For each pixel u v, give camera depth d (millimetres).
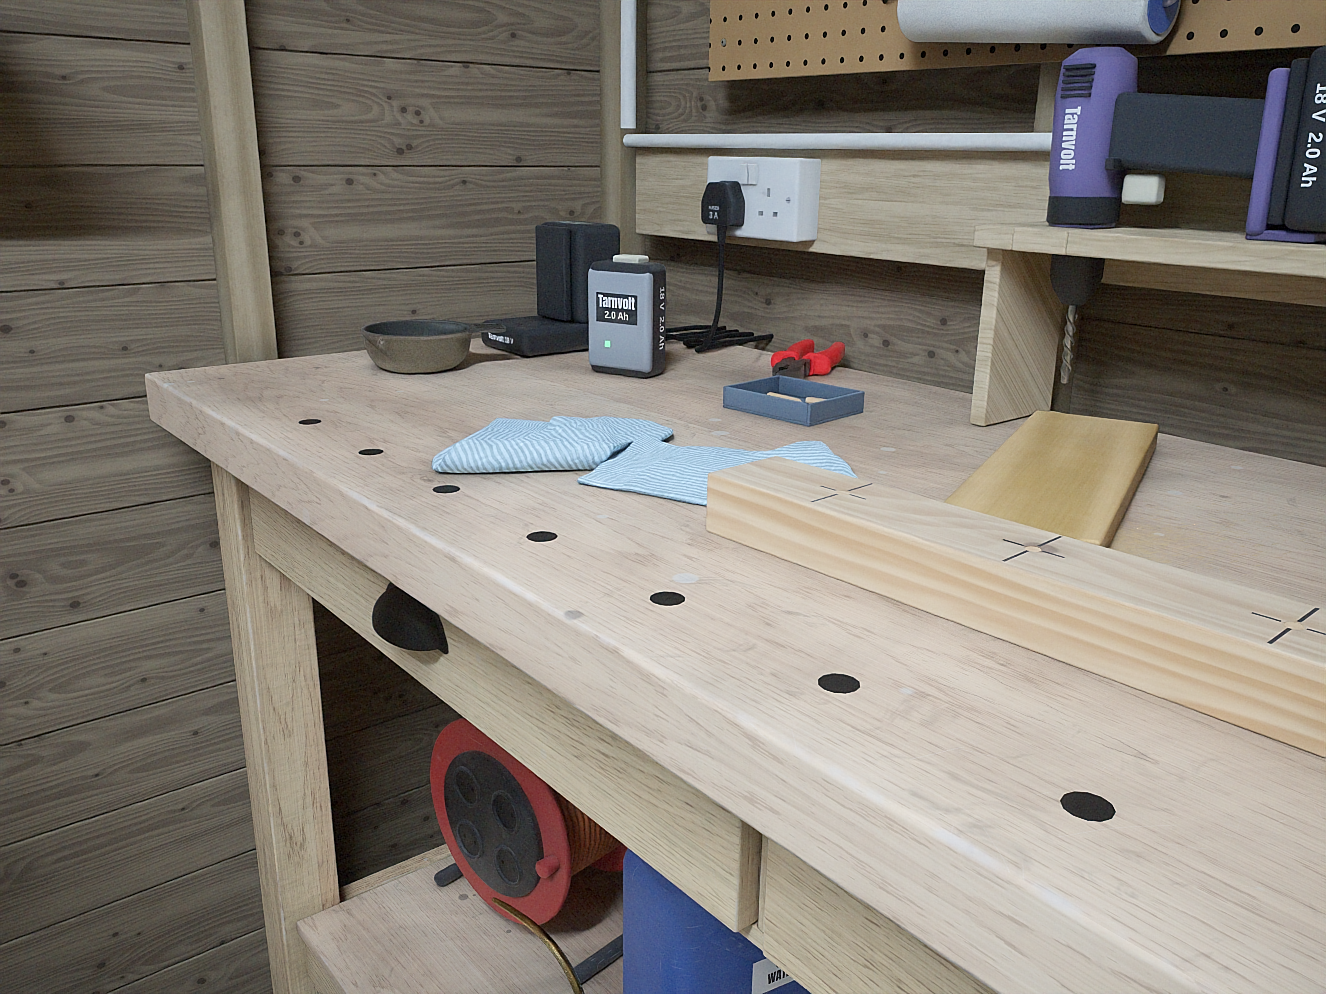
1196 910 339
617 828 653
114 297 1136
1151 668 472
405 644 796
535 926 990
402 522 683
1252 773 415
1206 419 944
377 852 1518
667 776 601
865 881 410
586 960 1182
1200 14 825
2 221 1058
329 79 1220
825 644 519
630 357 1111
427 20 1274
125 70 1092
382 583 867
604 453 782
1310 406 878
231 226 1150
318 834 1253
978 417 936
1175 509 726
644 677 501
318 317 1279
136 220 1132
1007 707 462
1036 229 841
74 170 1085
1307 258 696
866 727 445
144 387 1176
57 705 1200
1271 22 788
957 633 533
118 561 1203
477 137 1350
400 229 1316
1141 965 324
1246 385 913
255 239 1168
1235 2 804
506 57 1349
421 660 835
